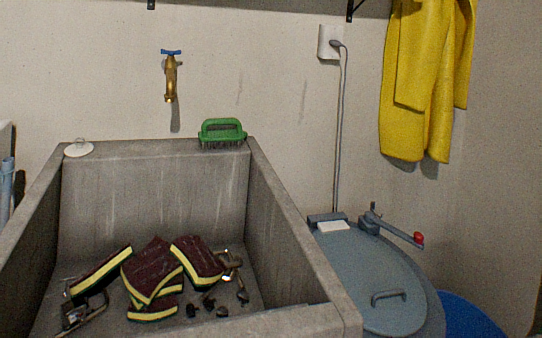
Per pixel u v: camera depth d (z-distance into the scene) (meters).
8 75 0.815
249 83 0.978
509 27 1.073
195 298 0.724
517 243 1.005
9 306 0.518
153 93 0.908
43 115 0.841
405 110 1.047
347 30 1.052
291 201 0.687
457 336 1.060
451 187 1.203
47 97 0.841
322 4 1.024
